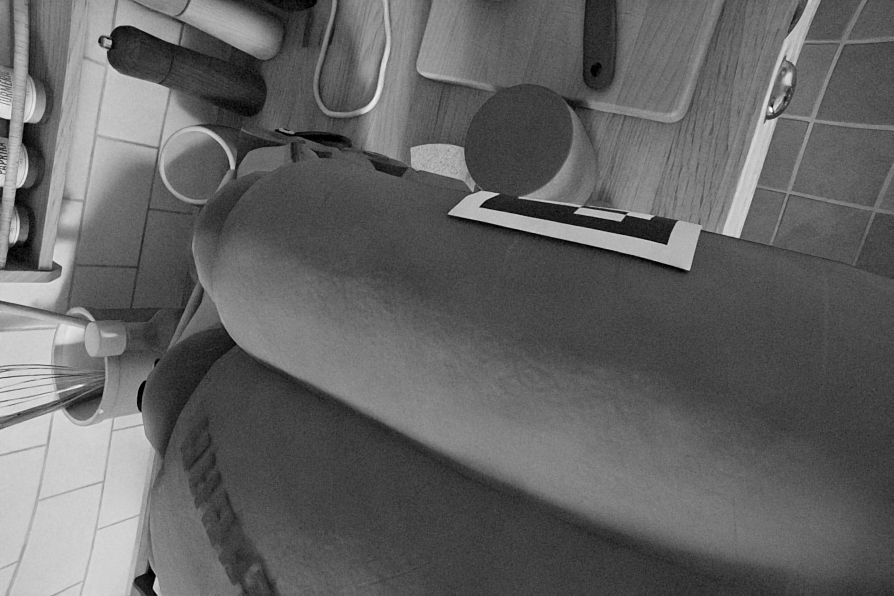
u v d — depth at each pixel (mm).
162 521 51
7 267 506
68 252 603
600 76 409
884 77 1064
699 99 405
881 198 1063
